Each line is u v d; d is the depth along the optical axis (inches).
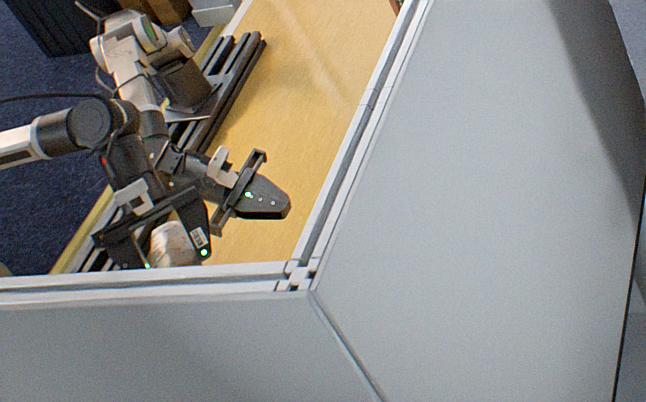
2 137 58.21
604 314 55.90
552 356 48.48
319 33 91.73
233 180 65.71
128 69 70.41
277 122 83.64
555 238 50.79
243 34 92.67
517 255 46.30
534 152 49.75
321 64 87.90
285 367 34.56
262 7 98.61
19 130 58.17
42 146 56.69
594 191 57.03
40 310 35.67
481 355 41.72
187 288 33.87
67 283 36.17
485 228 43.62
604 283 56.56
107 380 37.66
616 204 60.30
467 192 42.50
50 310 35.53
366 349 34.07
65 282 36.20
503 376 43.34
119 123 56.24
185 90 84.85
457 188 41.71
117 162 55.37
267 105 85.94
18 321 36.44
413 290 37.40
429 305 38.34
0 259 143.71
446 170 41.03
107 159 53.30
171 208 55.83
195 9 172.90
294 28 93.78
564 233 52.00
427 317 38.08
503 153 46.36
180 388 36.89
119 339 35.73
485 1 46.74
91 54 180.14
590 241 55.37
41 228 146.05
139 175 55.38
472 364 40.89
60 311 35.43
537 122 50.61
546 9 53.84
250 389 35.91
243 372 35.32
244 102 87.40
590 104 58.35
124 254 54.79
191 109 85.46
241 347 34.38
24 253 142.92
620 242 60.06
